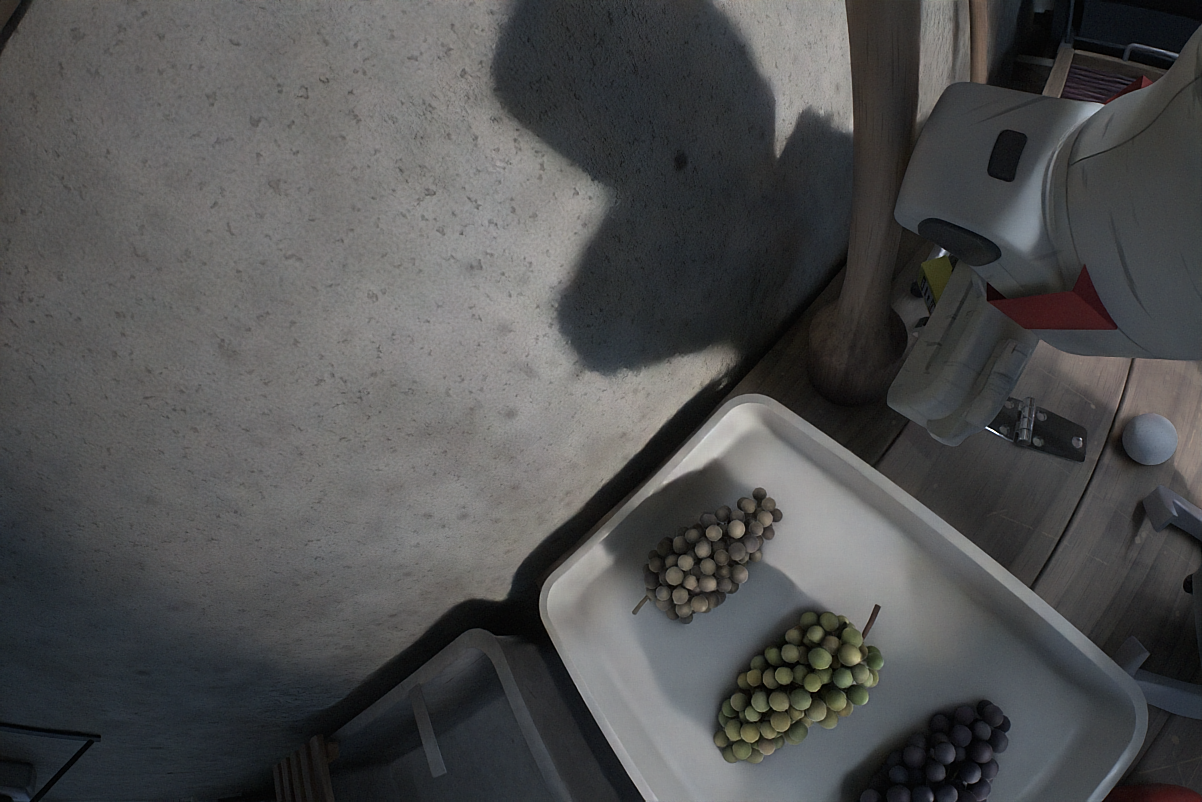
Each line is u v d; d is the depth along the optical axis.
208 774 0.255
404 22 0.083
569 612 0.304
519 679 0.260
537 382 0.220
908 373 0.172
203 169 0.073
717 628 0.246
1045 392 0.188
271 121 0.079
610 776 0.224
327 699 0.303
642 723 0.226
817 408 0.298
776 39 0.158
